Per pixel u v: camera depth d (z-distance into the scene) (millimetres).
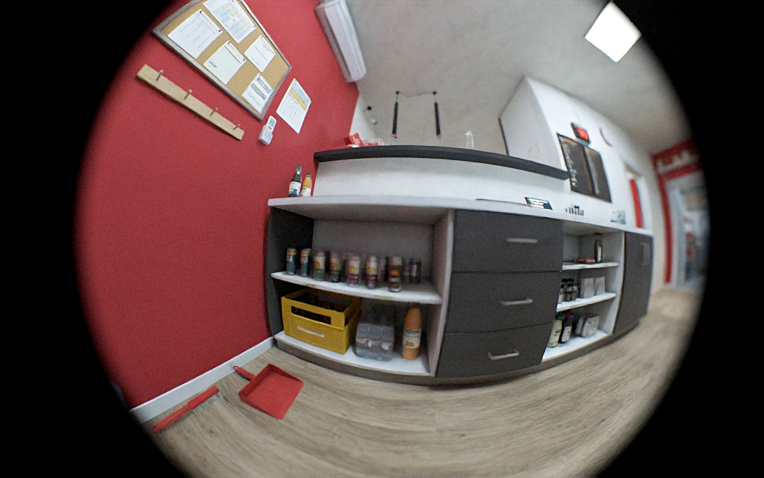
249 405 266
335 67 1055
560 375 382
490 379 532
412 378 590
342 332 669
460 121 2224
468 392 492
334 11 520
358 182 1131
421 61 1247
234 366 388
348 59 1050
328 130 1243
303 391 448
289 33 434
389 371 581
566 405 205
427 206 592
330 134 1291
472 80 1375
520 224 528
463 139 2701
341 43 850
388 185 1099
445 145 3012
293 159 891
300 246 972
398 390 545
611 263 438
